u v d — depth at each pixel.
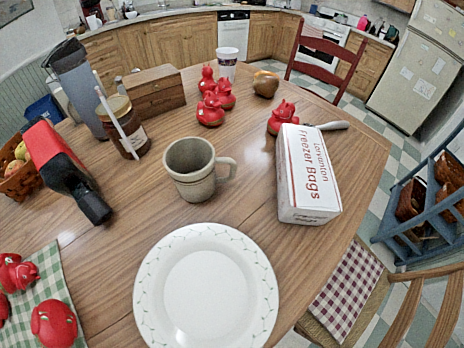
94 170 0.341
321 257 0.245
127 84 0.375
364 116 1.854
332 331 0.349
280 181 0.298
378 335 0.578
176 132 0.419
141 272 0.211
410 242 0.685
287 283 0.224
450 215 0.531
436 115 1.473
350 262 0.461
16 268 0.158
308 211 0.232
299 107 0.509
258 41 2.379
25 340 0.109
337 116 0.492
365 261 0.459
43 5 0.782
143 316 0.176
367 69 1.770
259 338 0.167
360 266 0.449
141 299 0.190
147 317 0.177
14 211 0.257
